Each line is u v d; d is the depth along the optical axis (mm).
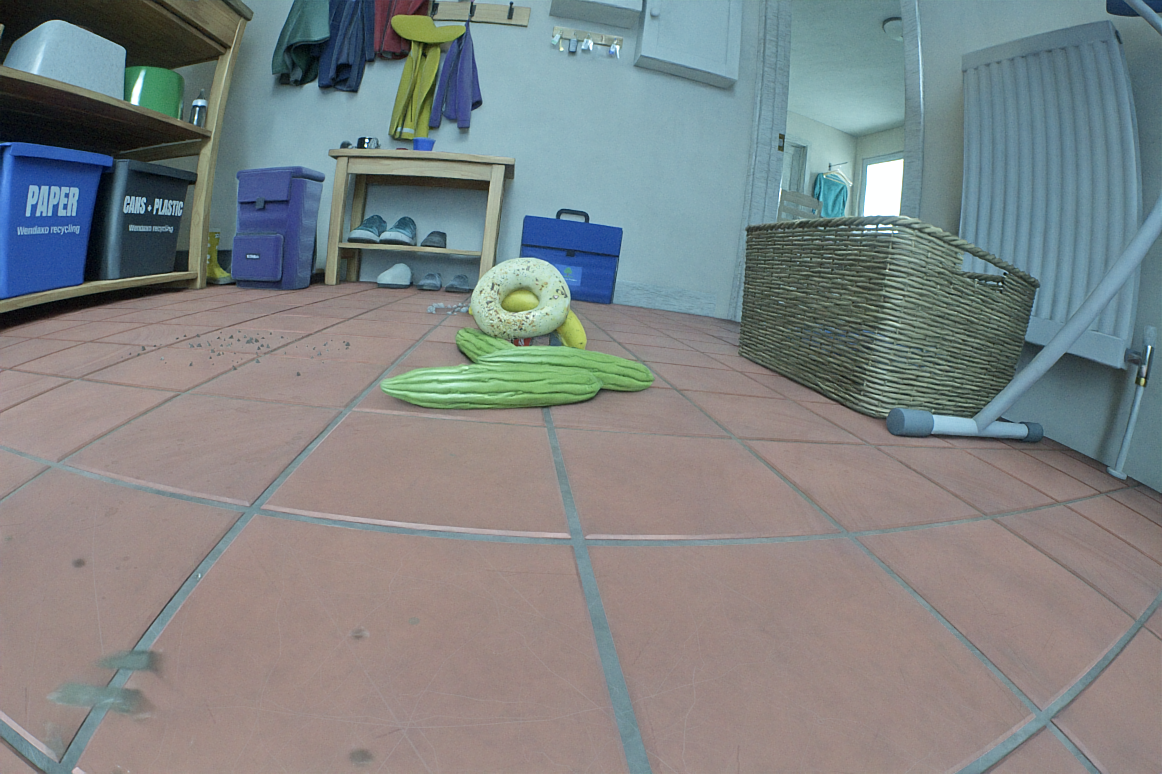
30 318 487
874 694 122
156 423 241
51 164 425
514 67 1549
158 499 167
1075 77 366
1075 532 232
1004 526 250
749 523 242
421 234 1679
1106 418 449
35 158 376
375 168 1338
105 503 148
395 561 174
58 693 57
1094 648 113
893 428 456
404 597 154
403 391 349
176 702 81
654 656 143
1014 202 577
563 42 1542
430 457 275
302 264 1169
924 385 515
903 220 448
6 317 471
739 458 339
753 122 1714
